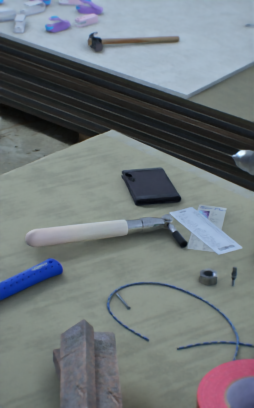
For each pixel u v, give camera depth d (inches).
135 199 80.79
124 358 63.92
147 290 70.61
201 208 80.94
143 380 62.13
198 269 73.22
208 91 150.47
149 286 71.05
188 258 74.44
